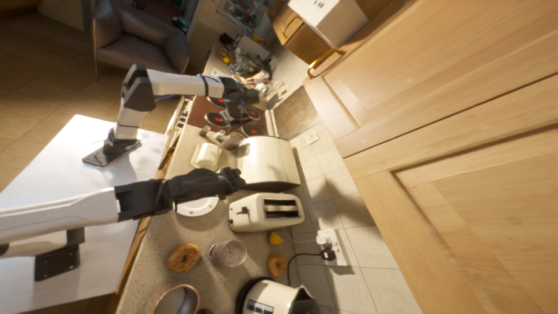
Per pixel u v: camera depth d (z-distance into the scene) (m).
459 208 0.237
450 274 0.221
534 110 0.218
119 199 0.273
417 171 0.293
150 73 0.411
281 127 1.263
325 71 0.589
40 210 0.207
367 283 0.534
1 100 1.164
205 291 0.508
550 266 0.175
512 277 0.188
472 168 0.242
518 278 0.185
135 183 0.282
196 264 0.536
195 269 0.527
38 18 1.728
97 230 0.502
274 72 1.781
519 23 0.259
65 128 0.614
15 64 1.350
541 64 0.227
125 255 0.504
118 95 1.710
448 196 0.249
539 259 0.180
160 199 0.297
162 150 0.777
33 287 0.388
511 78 0.244
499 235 0.204
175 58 1.732
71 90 1.475
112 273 0.468
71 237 0.380
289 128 1.177
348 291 0.565
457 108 0.278
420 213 0.267
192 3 3.050
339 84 0.517
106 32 1.362
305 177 0.900
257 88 1.404
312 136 0.961
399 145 0.324
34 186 0.484
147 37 1.770
